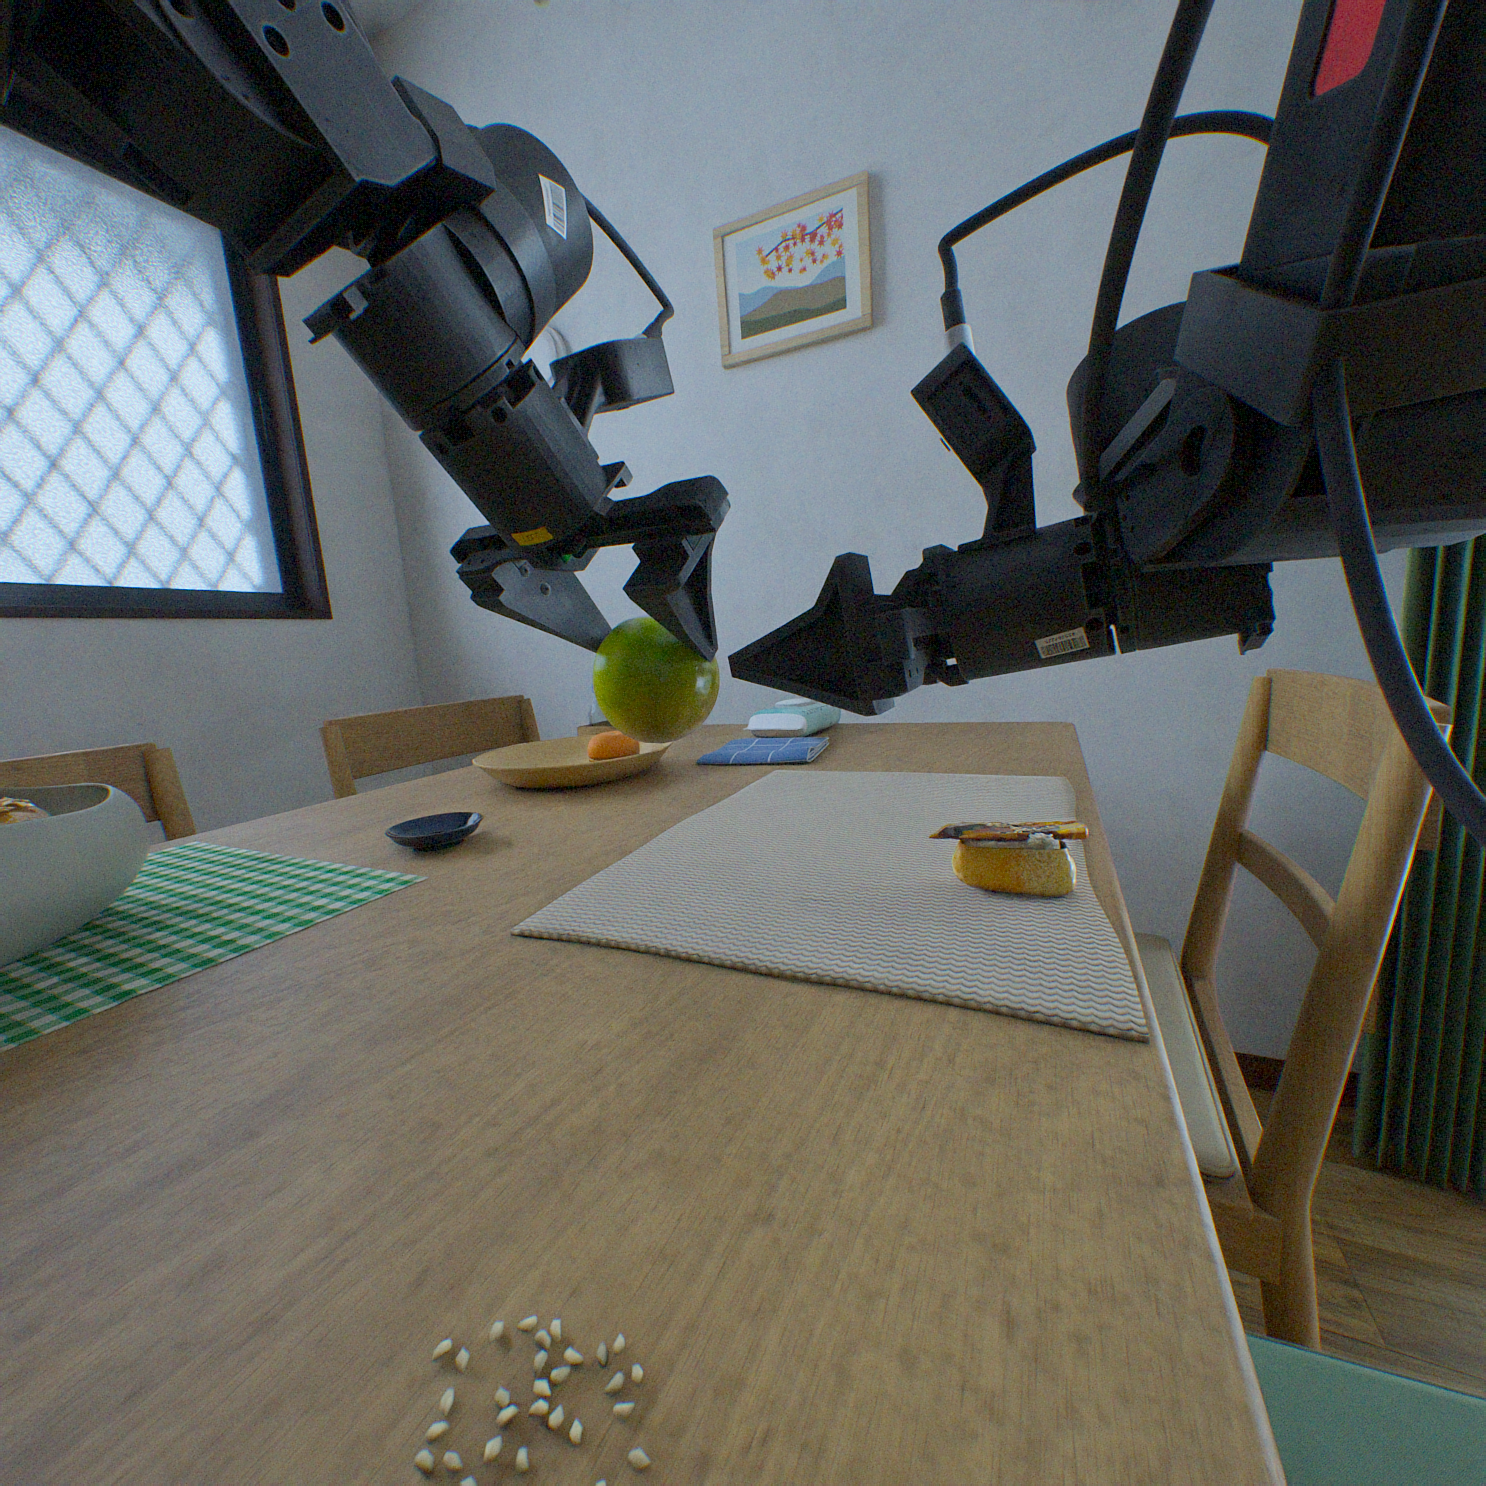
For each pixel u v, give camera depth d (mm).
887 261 1185
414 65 1558
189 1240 172
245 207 206
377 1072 238
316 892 435
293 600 1671
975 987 261
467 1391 132
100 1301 156
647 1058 235
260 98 174
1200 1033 731
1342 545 132
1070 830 335
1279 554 173
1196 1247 151
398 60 1576
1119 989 253
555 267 260
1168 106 110
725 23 1237
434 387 232
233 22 165
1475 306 126
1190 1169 173
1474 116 122
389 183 195
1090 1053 221
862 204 1170
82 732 1246
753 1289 148
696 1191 176
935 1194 170
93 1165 201
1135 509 206
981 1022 243
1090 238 1051
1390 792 411
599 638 376
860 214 1174
